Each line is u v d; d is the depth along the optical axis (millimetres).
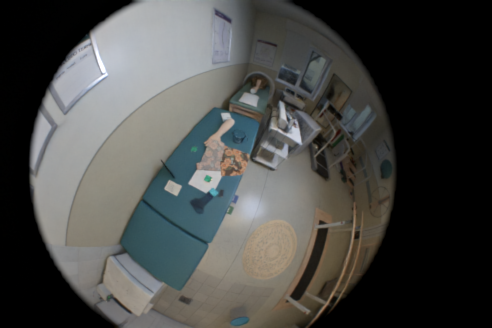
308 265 748
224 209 710
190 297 695
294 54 871
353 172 1304
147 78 369
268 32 677
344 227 879
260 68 1742
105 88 194
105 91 204
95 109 204
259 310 459
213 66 808
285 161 1730
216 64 824
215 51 643
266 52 1241
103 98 215
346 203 1168
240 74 1657
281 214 1296
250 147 965
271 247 1070
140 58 238
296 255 937
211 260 1032
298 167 1676
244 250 1085
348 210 1054
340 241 744
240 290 766
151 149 711
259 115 1396
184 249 570
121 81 248
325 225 858
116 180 482
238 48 927
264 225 1234
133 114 433
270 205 1370
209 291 775
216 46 592
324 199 1331
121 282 238
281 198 1412
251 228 1231
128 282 262
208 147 925
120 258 412
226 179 814
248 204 1388
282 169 1649
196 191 768
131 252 498
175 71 500
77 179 204
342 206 1163
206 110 1238
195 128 1073
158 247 558
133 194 673
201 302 651
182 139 1066
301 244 1015
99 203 365
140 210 676
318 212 1217
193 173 834
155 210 742
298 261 871
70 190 158
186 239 606
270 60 1394
